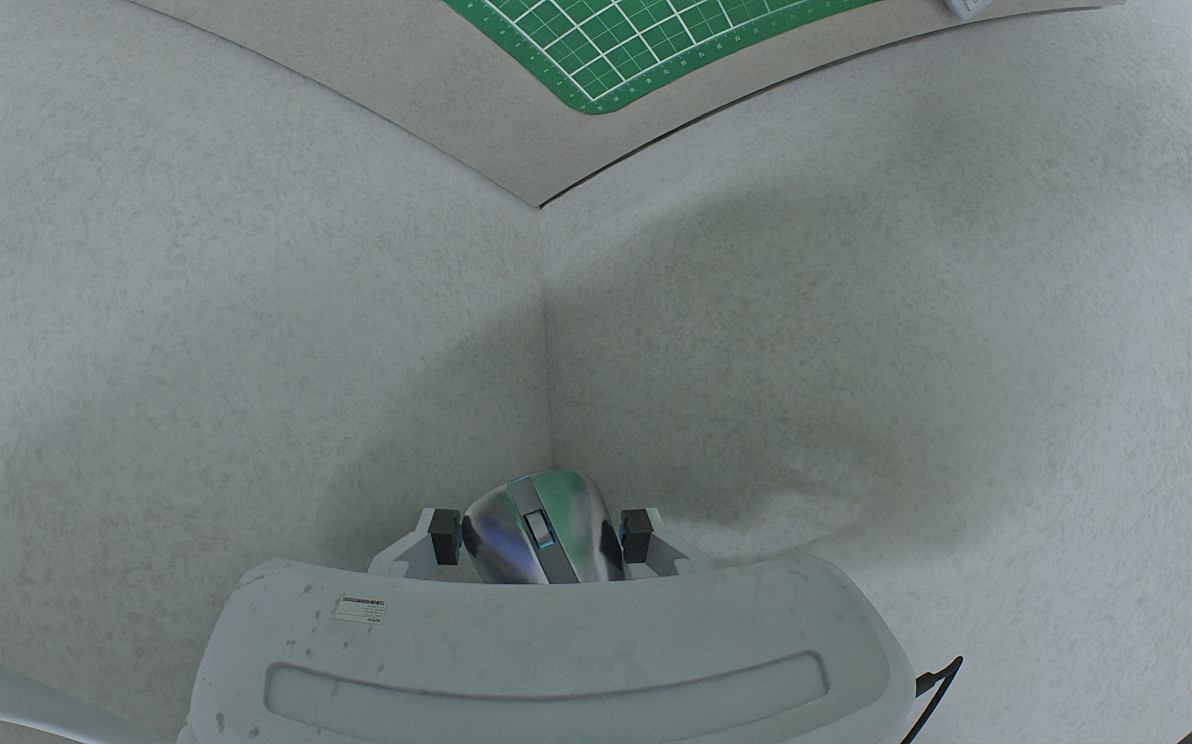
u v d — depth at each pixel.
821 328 0.193
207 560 0.094
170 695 0.052
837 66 0.203
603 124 0.247
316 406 0.157
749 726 0.060
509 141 0.252
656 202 0.277
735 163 0.243
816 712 0.058
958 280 0.149
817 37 0.170
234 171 0.132
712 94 0.223
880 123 0.182
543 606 0.095
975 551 0.119
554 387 0.298
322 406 0.160
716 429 0.218
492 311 0.274
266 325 0.143
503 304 0.285
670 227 0.265
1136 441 0.067
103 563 0.053
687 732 0.062
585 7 0.158
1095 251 0.092
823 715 0.055
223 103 0.123
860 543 0.157
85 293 0.066
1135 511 0.059
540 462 0.274
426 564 0.128
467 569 0.199
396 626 0.080
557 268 0.324
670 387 0.242
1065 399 0.102
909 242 0.168
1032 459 0.110
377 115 0.218
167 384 0.098
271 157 0.151
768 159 0.228
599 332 0.283
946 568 0.126
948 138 0.154
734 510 0.202
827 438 0.181
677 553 0.131
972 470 0.131
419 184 0.242
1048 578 0.087
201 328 0.115
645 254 0.273
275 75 0.150
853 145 0.193
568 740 0.060
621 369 0.266
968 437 0.135
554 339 0.309
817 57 0.185
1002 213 0.133
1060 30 0.079
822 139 0.206
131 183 0.083
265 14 0.108
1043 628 0.079
